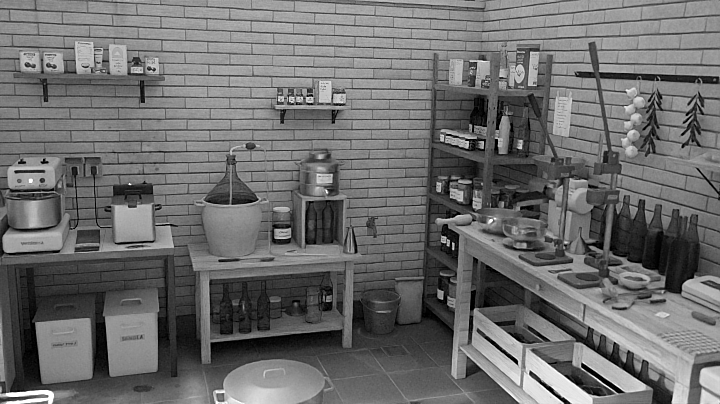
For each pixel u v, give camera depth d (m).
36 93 3.687
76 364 3.574
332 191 4.071
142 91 3.812
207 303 3.771
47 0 3.614
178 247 4.102
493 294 4.427
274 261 3.806
